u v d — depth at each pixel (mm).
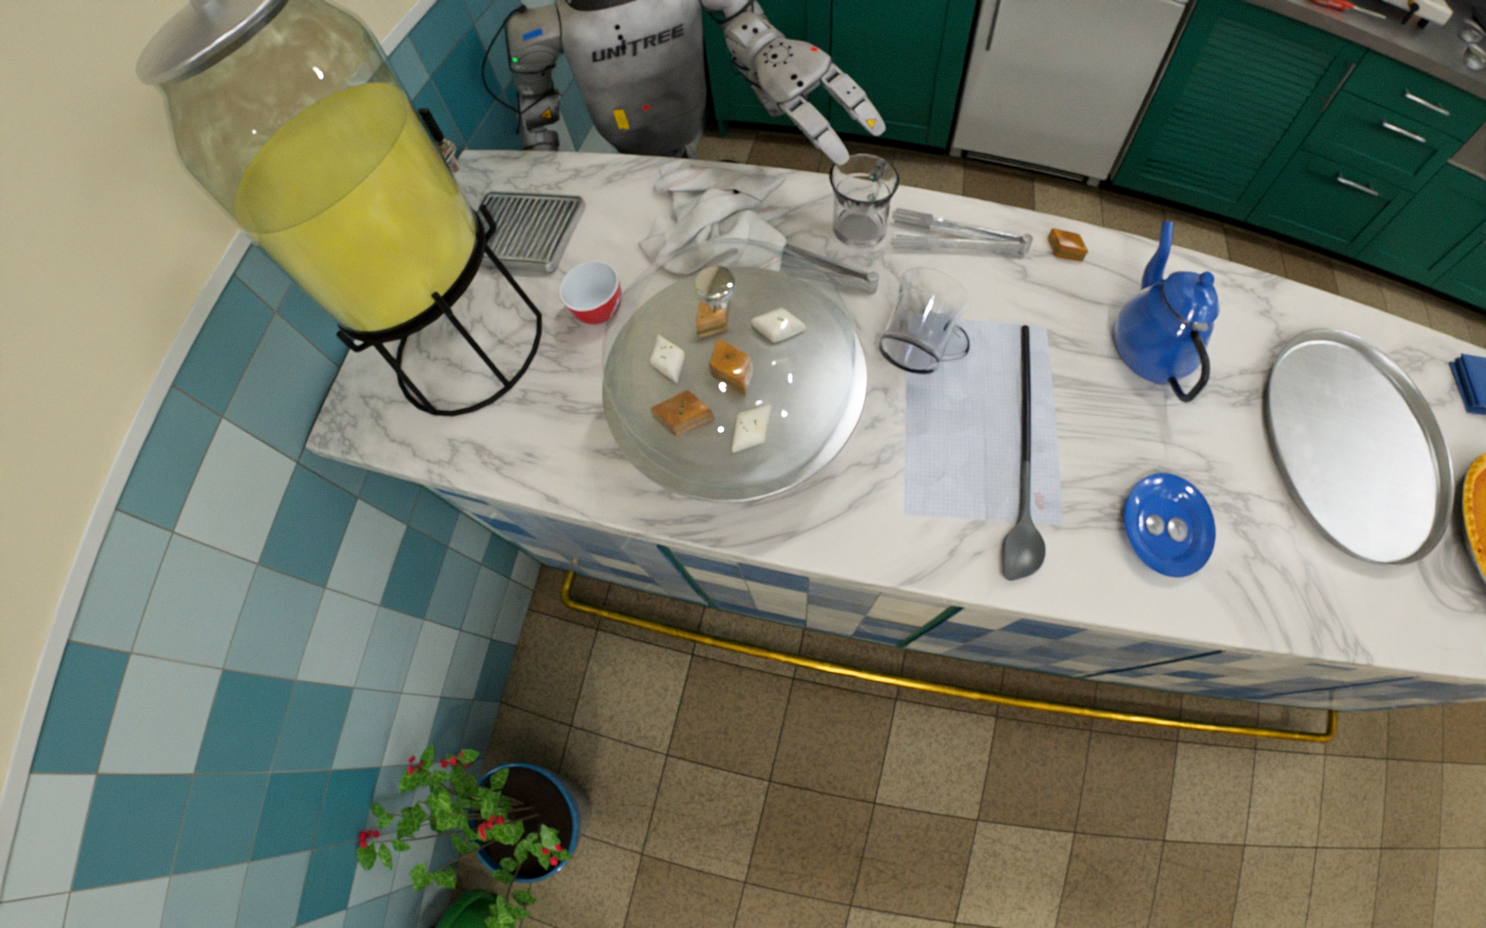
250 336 652
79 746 453
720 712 1461
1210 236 1902
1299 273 1829
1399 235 1562
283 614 771
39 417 403
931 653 1378
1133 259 778
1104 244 789
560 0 764
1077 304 755
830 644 1506
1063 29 1454
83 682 463
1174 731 1346
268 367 690
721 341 630
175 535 582
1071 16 1411
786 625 1530
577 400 747
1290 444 660
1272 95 1368
